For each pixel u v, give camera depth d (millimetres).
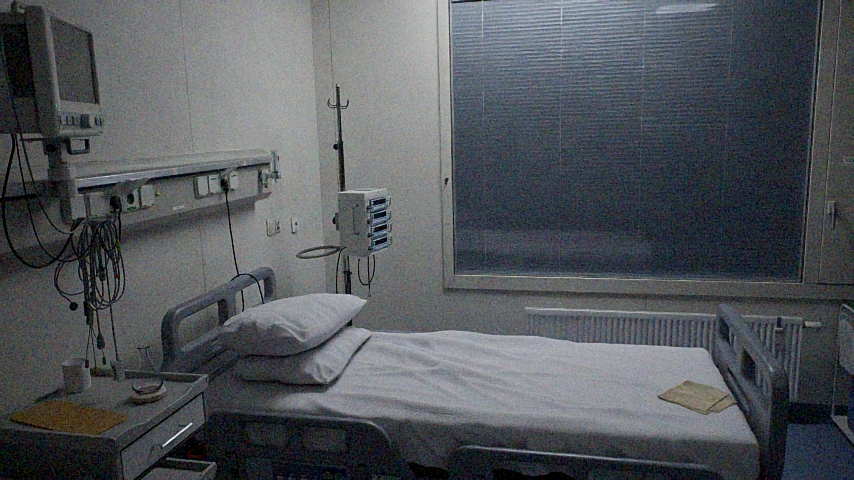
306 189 4036
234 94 3181
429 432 2216
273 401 2383
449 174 4040
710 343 3785
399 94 4034
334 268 4336
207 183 2764
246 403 2389
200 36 2891
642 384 2415
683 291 3848
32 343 2020
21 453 1726
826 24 3446
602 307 3983
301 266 3977
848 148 3521
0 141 1899
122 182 2160
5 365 1925
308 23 4035
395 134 4084
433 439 2216
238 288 2874
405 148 4085
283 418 2282
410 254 4200
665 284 3864
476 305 4161
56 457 1702
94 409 1857
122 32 2399
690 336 3810
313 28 4083
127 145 2433
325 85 4130
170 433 1884
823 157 3559
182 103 2766
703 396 2311
